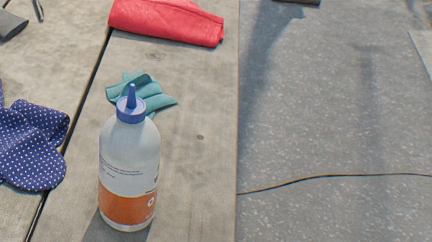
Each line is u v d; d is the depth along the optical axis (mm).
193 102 811
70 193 671
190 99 817
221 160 708
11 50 956
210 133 752
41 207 672
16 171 698
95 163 713
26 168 702
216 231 615
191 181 679
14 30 992
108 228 624
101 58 959
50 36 990
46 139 734
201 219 629
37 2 1085
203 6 1060
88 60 918
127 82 833
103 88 850
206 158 712
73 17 1046
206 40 932
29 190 673
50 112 762
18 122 762
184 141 741
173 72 878
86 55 932
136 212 598
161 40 962
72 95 839
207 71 876
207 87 841
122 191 583
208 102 810
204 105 804
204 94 826
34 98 836
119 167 566
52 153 726
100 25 1016
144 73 814
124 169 565
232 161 705
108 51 939
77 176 695
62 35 991
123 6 1000
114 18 987
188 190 667
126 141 559
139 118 553
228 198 654
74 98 832
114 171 574
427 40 2280
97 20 1032
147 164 564
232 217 630
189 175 688
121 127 567
